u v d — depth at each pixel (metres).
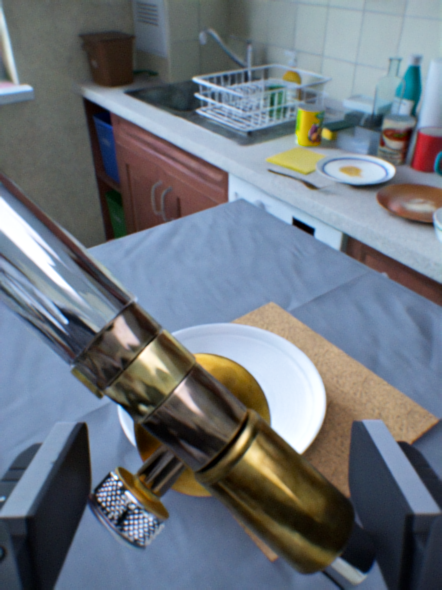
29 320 0.097
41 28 1.942
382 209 1.098
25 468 0.110
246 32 2.000
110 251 0.958
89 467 0.127
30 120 2.082
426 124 1.345
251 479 0.097
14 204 0.098
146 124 1.674
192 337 0.712
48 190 2.275
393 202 1.110
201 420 0.098
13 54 1.928
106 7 2.046
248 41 1.906
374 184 1.209
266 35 1.916
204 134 1.523
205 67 2.107
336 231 1.144
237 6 1.991
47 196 2.286
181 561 0.481
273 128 1.580
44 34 1.958
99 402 0.646
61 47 2.018
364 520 0.115
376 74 1.581
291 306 0.812
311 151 1.378
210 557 0.484
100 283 0.099
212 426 0.098
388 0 1.461
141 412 0.098
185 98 2.067
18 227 0.096
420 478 0.106
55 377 0.683
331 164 1.291
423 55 1.374
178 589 0.460
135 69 2.245
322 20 1.678
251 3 1.921
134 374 0.096
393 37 1.489
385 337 0.748
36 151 2.158
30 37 1.934
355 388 0.658
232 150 1.407
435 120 1.323
